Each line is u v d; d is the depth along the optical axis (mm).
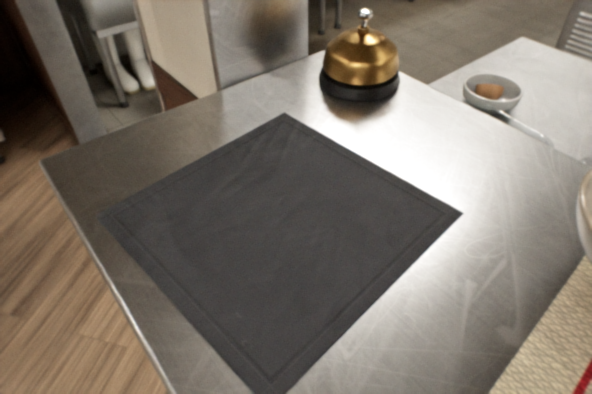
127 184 369
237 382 247
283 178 371
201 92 545
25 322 1386
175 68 580
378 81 448
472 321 273
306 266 304
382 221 334
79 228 334
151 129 427
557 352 255
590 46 1854
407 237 322
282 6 476
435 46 2767
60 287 1480
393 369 252
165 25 540
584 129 672
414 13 3156
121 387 1234
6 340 1342
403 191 358
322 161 387
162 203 351
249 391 244
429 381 246
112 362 1288
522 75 795
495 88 694
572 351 255
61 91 1822
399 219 335
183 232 328
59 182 372
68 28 2441
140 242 321
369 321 274
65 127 2164
